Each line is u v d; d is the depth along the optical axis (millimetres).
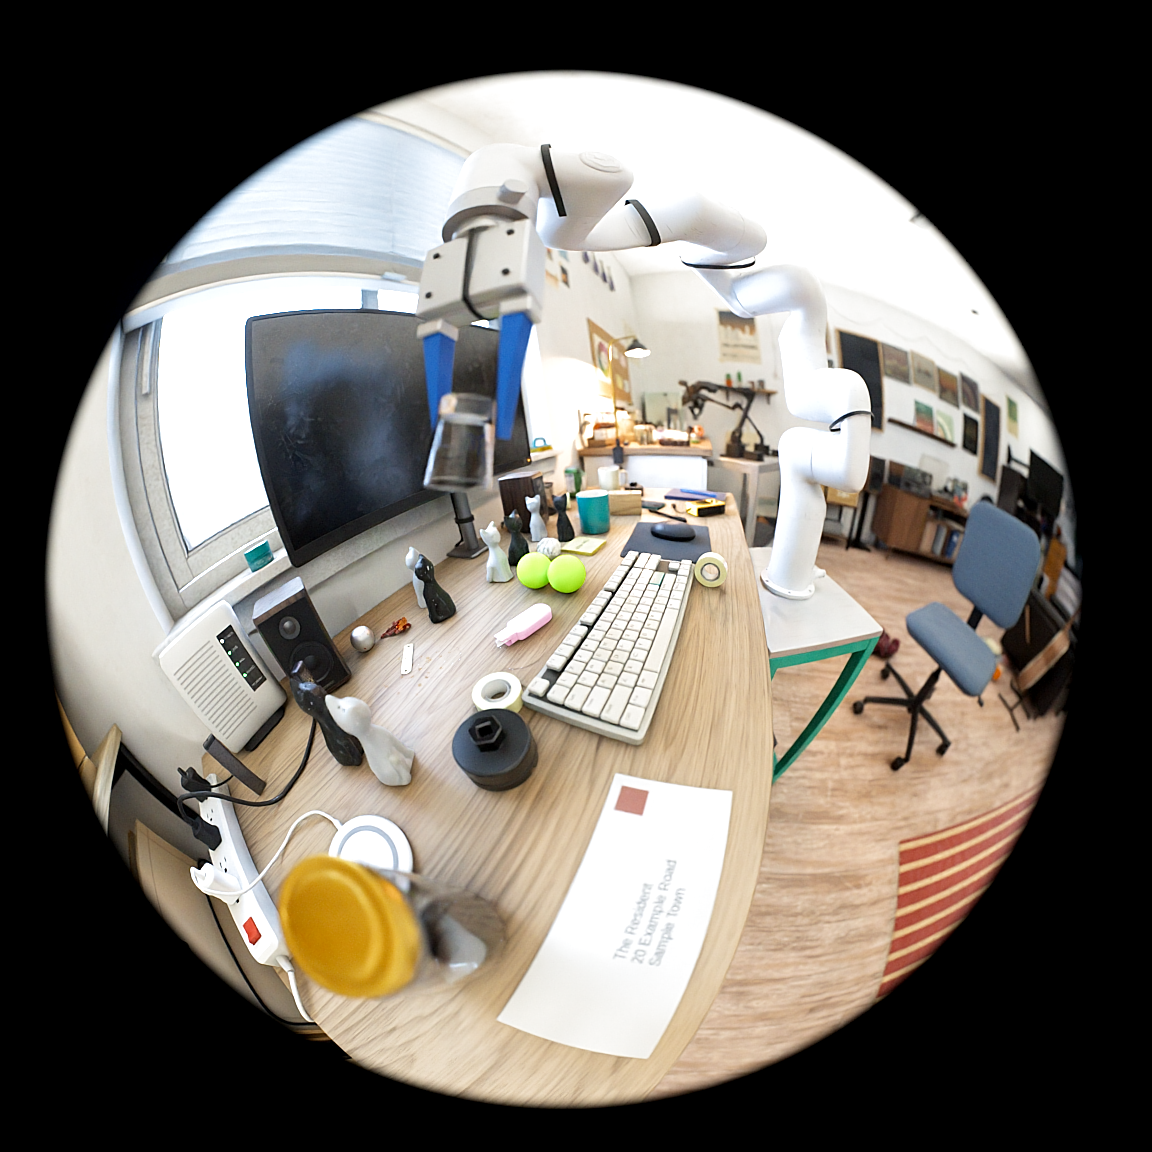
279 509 213
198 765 161
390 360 283
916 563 1556
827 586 467
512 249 101
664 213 126
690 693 286
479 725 228
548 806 203
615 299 1554
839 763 635
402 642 425
